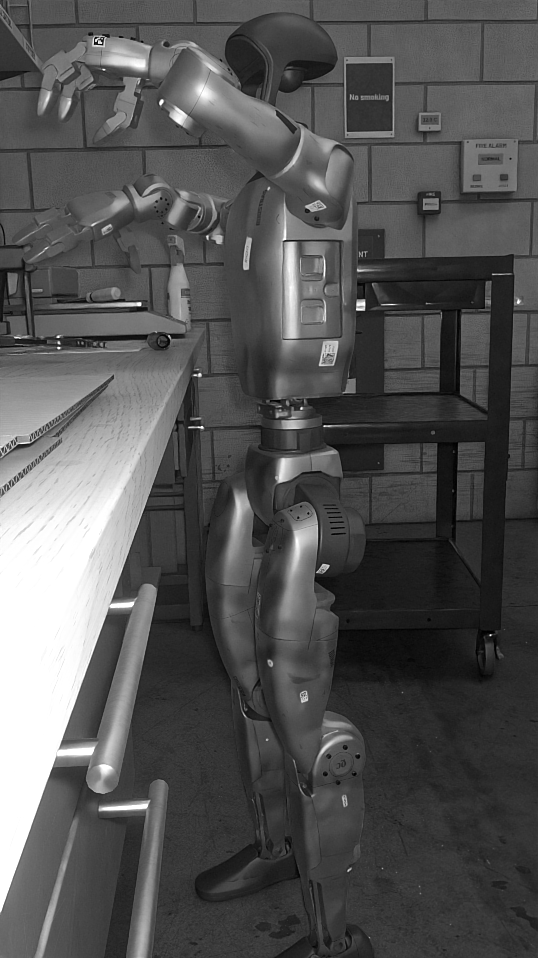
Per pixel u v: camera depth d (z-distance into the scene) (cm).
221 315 347.6
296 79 107.6
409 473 366.7
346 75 330.5
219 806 165.8
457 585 231.4
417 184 341.2
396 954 126.8
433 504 369.9
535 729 191.9
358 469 363.2
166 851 152.5
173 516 287.3
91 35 98.7
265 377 109.7
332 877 117.5
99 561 24.7
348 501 367.3
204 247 341.9
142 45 98.9
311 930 123.1
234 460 360.5
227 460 360.4
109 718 33.3
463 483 368.7
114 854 55.4
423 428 202.1
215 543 128.4
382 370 354.9
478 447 365.6
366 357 353.4
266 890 141.6
